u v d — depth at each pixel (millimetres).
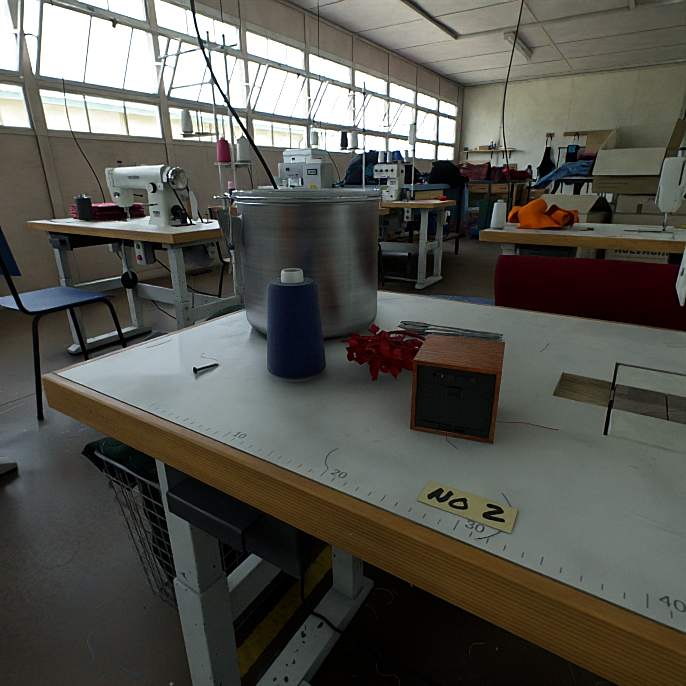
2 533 1291
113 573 1156
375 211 586
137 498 1428
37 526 1316
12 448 1701
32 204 3592
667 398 433
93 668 932
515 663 934
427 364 358
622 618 219
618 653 220
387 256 5779
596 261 768
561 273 780
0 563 1190
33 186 3576
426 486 312
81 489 1472
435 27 6357
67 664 940
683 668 205
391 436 374
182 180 2081
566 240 1640
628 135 4118
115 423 434
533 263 807
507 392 448
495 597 251
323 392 452
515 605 245
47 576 1149
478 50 7720
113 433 443
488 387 348
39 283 3737
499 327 642
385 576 1140
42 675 919
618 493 304
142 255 1966
